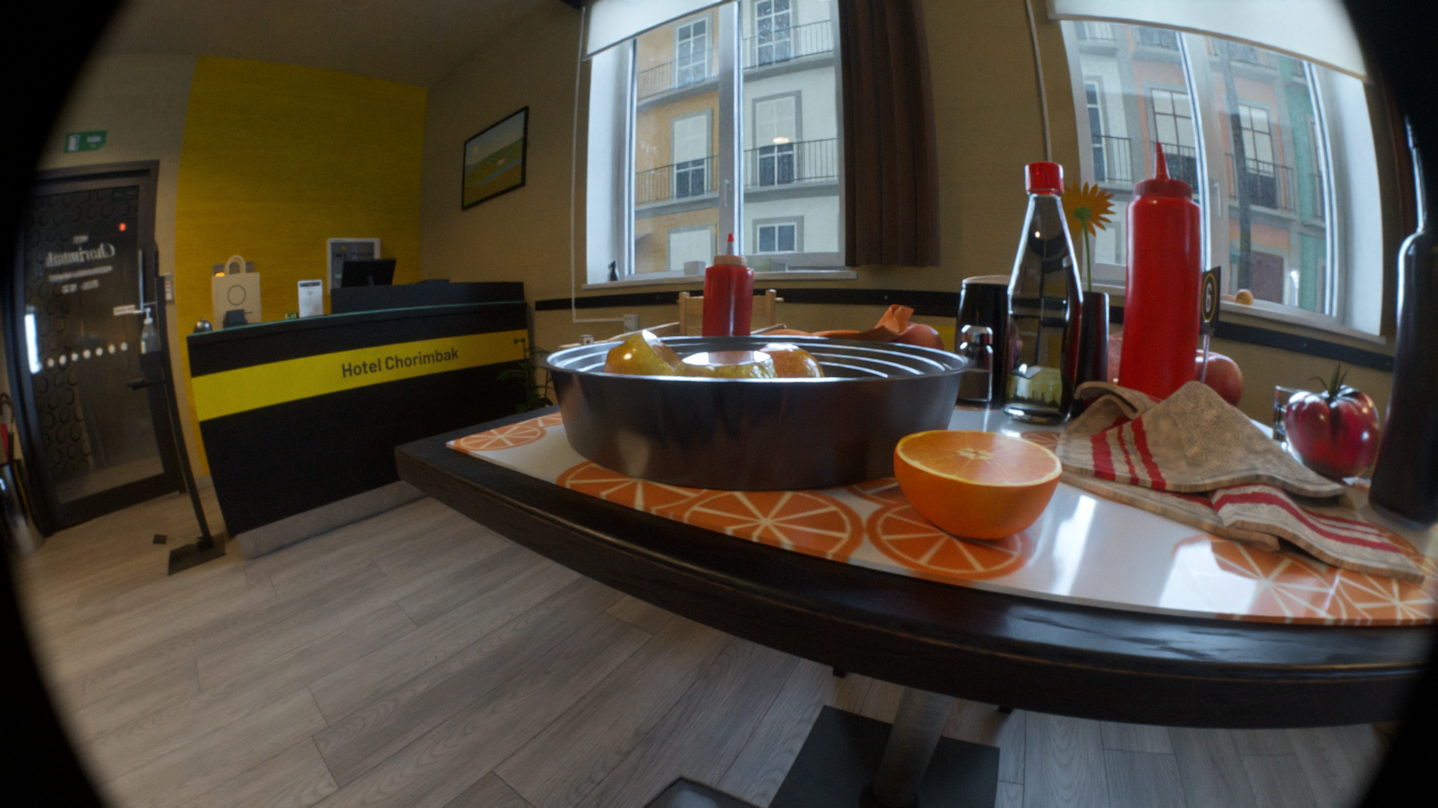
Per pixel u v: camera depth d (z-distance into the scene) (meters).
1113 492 0.188
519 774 0.672
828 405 0.204
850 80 1.294
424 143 2.791
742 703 0.909
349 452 1.564
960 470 0.155
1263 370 0.868
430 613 1.125
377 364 1.647
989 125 1.186
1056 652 0.103
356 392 1.575
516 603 1.232
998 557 0.150
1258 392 0.889
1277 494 0.127
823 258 1.775
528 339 2.466
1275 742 0.412
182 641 0.669
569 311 2.253
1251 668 0.069
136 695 0.418
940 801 0.600
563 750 0.749
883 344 0.427
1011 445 0.179
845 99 1.310
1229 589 0.100
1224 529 0.133
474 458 0.273
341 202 2.359
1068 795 0.547
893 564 0.152
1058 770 0.609
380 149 2.508
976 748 0.701
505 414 2.318
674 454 0.219
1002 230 1.257
